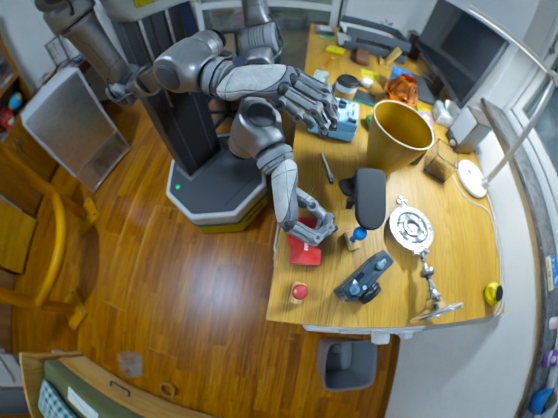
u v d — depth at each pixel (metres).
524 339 0.227
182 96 0.711
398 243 0.441
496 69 0.391
